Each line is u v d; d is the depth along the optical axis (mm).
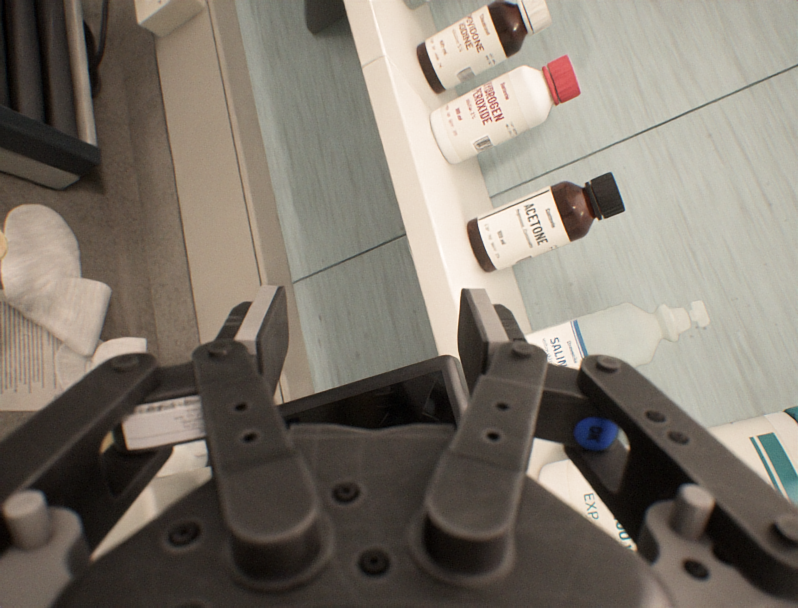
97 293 623
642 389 112
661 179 482
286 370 573
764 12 464
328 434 99
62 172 610
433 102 450
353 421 215
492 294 409
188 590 68
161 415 115
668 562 82
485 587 70
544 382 123
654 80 495
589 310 494
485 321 141
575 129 521
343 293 611
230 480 74
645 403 108
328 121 652
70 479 92
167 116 702
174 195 726
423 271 326
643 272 478
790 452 274
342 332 604
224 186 641
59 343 584
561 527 80
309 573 70
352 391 218
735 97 465
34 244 593
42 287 571
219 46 677
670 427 101
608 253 493
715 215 460
